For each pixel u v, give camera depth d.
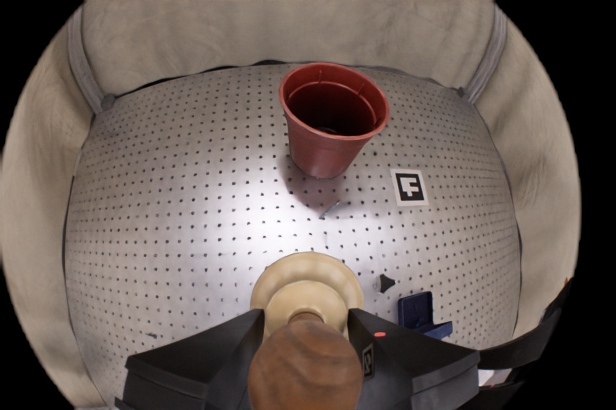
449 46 0.433
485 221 0.447
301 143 0.367
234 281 0.393
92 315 0.337
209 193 0.441
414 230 0.433
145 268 0.394
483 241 0.430
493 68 0.368
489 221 0.447
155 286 0.379
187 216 0.425
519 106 0.319
